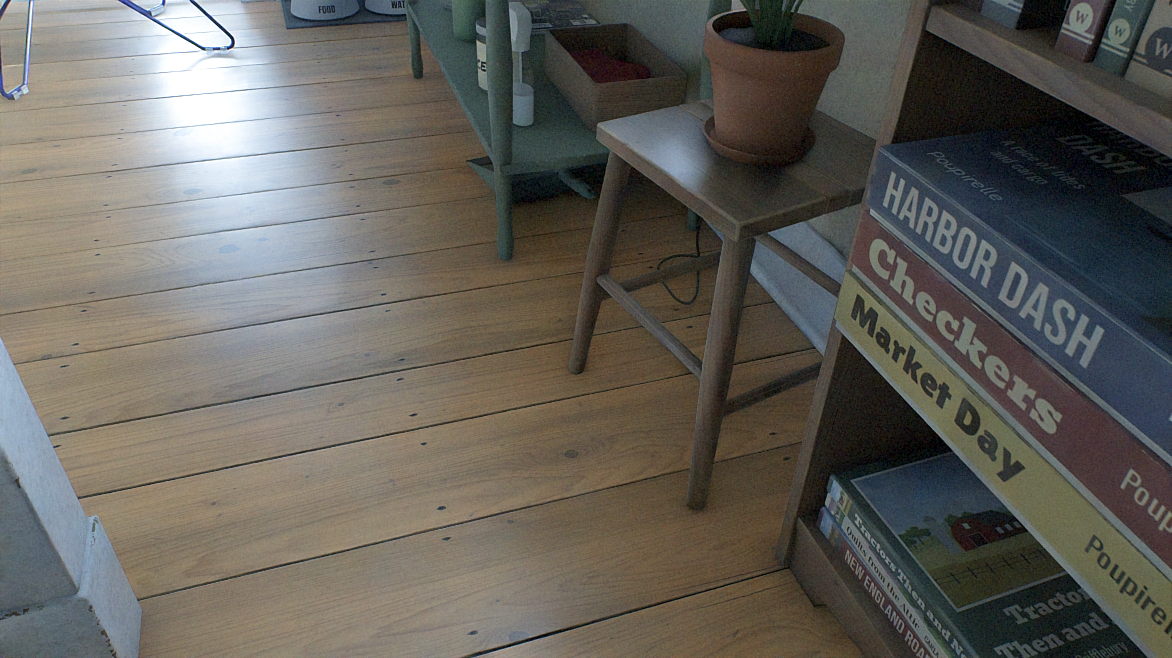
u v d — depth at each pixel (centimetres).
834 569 92.2
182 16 255.2
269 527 105.6
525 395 126.3
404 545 104.2
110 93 208.9
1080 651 76.3
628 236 163.0
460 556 103.1
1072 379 54.8
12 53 227.6
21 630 78.3
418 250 156.9
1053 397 55.9
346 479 112.2
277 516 107.0
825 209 94.4
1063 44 55.9
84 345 132.4
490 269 152.6
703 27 161.5
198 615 95.7
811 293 138.3
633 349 135.7
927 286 66.0
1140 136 49.7
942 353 66.0
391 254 155.5
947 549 84.9
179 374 127.7
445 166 183.6
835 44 92.0
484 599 98.5
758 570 102.7
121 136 190.3
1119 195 62.7
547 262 155.0
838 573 91.7
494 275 151.1
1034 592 81.1
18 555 74.2
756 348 136.8
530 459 116.0
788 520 99.3
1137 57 51.6
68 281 145.8
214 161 182.2
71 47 232.4
